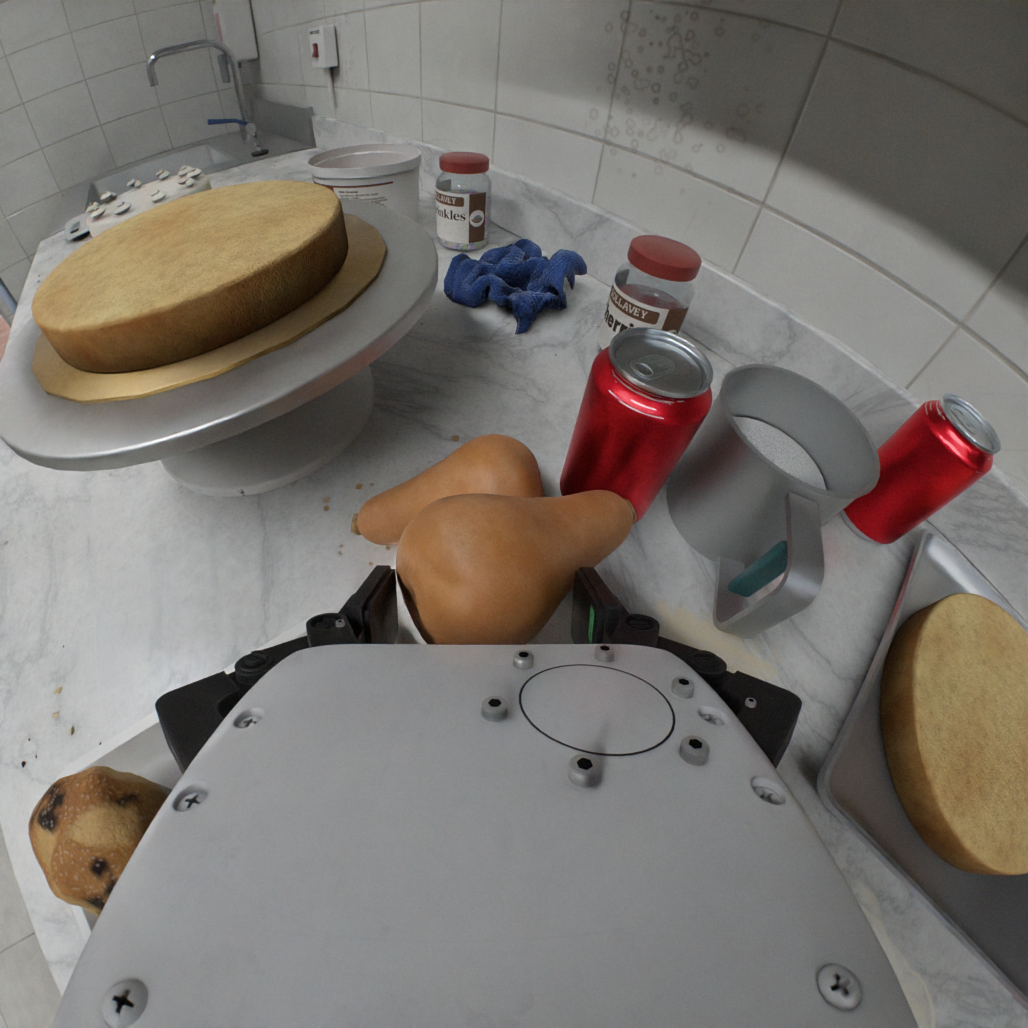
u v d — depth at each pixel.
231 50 0.786
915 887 0.142
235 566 0.240
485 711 0.063
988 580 0.280
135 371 0.165
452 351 0.377
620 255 0.441
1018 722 0.177
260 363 0.176
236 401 0.161
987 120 0.147
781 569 0.200
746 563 0.258
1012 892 0.138
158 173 0.469
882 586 0.271
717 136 0.303
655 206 0.393
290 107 0.837
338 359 0.180
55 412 0.151
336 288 0.211
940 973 0.120
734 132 0.290
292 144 0.889
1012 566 0.257
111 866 0.099
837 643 0.243
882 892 0.155
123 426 0.149
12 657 0.182
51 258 0.511
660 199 0.384
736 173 0.312
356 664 0.081
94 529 0.242
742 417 0.277
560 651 0.091
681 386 0.189
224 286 0.159
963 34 0.123
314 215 0.204
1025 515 0.235
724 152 0.308
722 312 0.386
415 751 0.055
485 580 0.132
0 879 0.538
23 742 0.158
